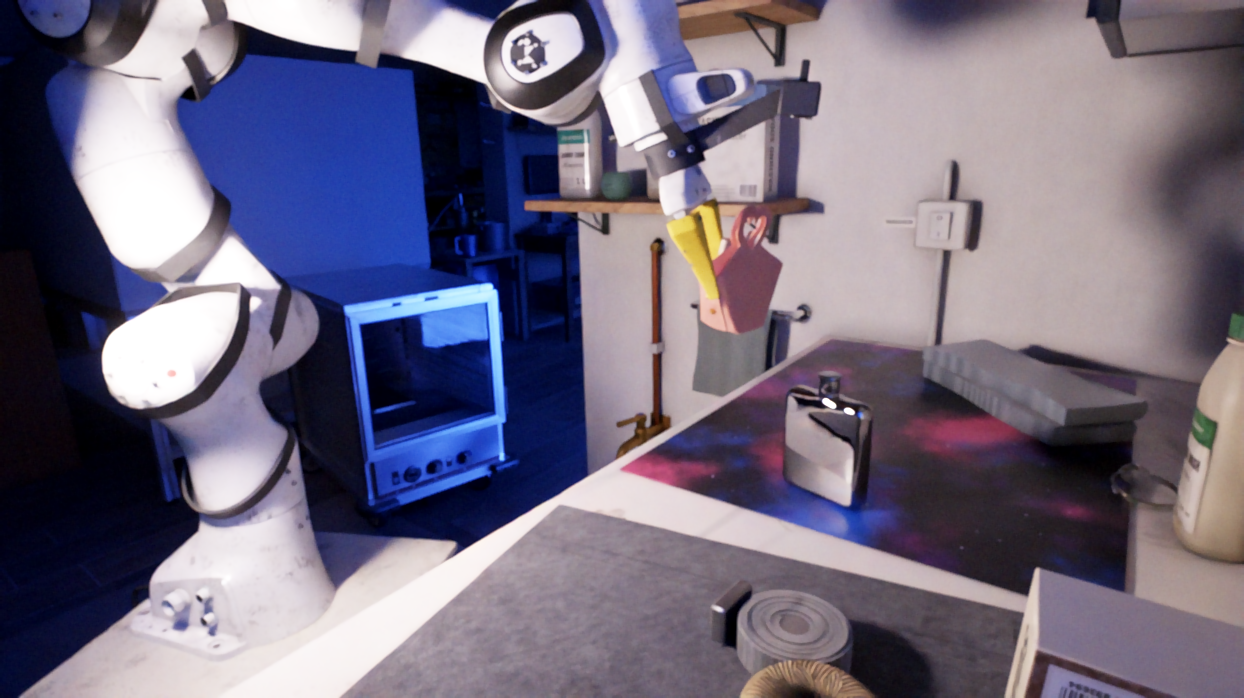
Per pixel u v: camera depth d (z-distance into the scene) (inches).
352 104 113.98
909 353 46.12
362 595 33.09
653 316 60.57
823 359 45.34
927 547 23.50
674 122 22.91
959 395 37.95
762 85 46.03
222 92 98.25
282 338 29.46
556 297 187.60
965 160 43.98
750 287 26.17
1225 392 21.45
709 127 23.85
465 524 93.66
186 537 92.44
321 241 113.12
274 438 29.06
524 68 22.85
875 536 24.26
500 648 19.16
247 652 29.40
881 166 47.19
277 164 105.76
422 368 115.58
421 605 21.38
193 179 27.23
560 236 177.77
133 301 93.26
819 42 47.89
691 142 24.06
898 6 44.39
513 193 186.11
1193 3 23.30
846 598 20.88
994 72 41.97
